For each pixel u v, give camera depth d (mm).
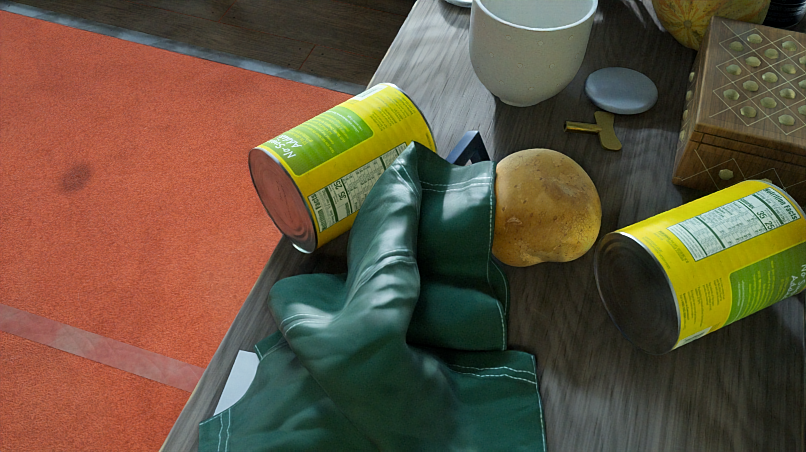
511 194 481
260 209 1574
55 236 1520
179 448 430
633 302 458
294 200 479
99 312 1410
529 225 470
